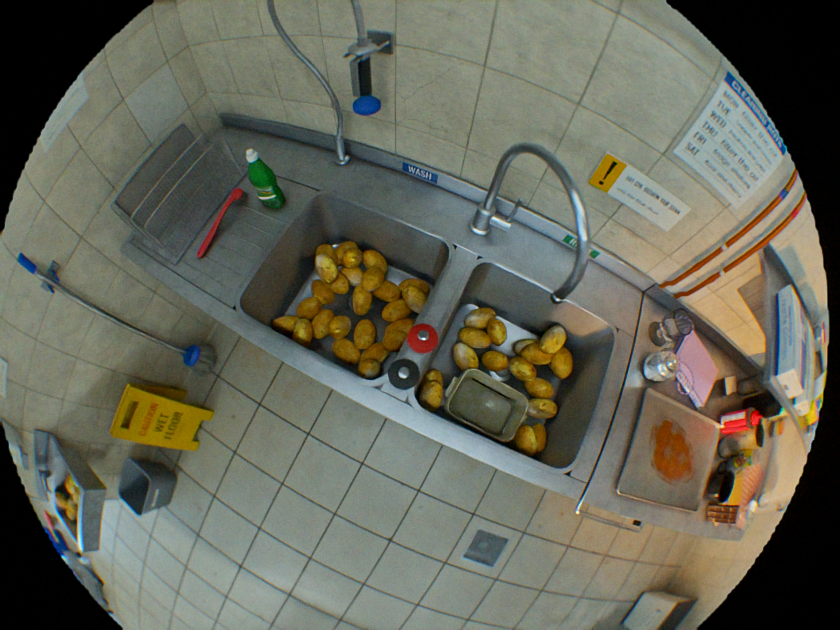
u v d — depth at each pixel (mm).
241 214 894
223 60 697
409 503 1484
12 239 315
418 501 1489
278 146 975
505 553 1406
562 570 1363
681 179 493
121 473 1204
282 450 1537
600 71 402
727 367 791
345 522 1444
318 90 753
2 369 339
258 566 1334
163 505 1320
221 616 1184
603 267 871
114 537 1243
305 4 466
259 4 465
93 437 968
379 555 1396
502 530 1445
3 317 344
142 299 1103
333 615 1268
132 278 1005
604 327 839
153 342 1262
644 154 507
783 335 343
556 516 1464
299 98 805
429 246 930
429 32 485
